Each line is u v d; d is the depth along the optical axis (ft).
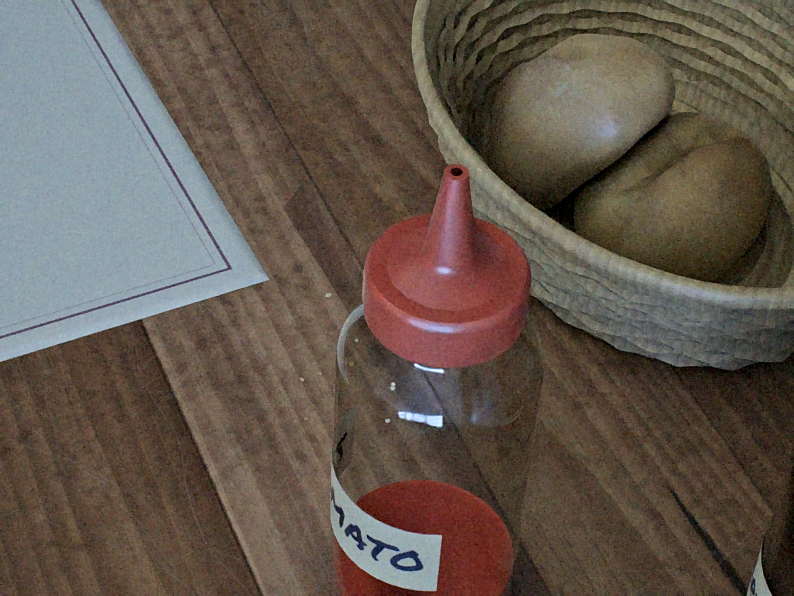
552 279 2.189
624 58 2.230
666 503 2.080
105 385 2.168
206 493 2.059
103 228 2.360
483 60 2.499
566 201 2.410
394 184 2.450
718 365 2.200
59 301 2.262
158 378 2.180
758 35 2.496
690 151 2.242
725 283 2.311
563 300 2.199
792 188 2.448
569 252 2.067
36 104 2.532
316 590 1.971
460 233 1.546
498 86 2.340
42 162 2.446
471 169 2.148
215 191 2.421
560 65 2.234
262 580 1.977
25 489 2.051
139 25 2.674
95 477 2.068
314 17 2.708
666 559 2.023
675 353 2.181
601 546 2.032
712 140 2.308
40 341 2.212
